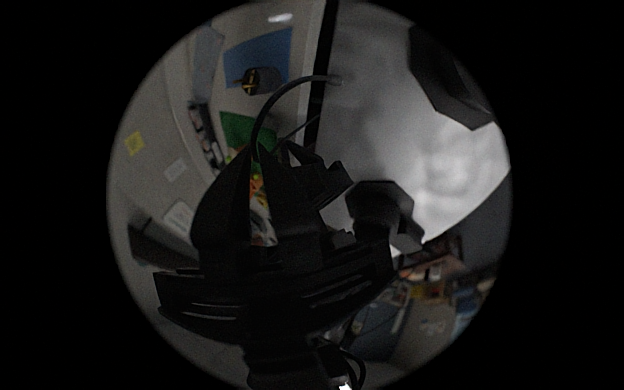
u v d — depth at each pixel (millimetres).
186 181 446
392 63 102
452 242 801
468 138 92
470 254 745
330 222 527
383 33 63
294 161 262
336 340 158
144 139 164
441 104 95
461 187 150
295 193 59
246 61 127
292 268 51
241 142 307
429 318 1186
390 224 245
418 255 1251
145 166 209
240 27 64
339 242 120
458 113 80
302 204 56
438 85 77
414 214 276
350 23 69
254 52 110
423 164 190
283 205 54
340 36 99
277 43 92
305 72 128
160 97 141
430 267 871
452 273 1159
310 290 67
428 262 854
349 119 222
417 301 1957
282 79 140
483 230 504
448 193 181
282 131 219
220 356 368
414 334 1167
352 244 90
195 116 285
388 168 247
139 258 138
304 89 153
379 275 58
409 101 134
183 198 459
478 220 542
